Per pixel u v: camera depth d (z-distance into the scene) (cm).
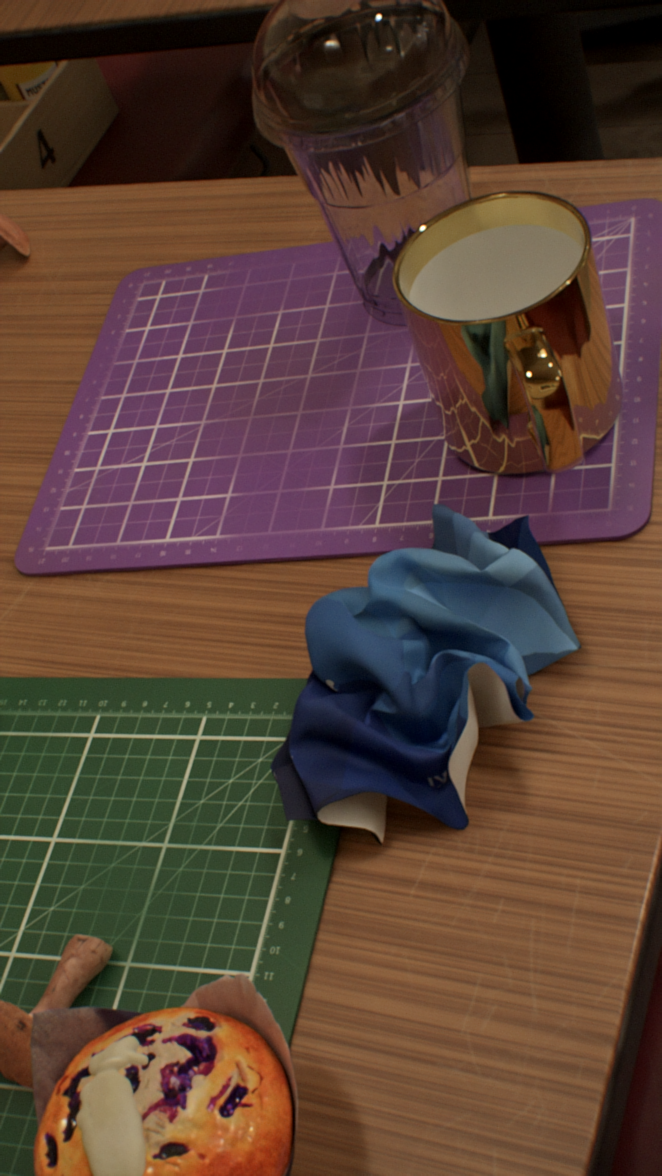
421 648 57.4
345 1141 49.7
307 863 56.5
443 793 56.9
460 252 65.5
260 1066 46.7
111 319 82.3
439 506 63.7
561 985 50.8
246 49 153.7
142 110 152.1
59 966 54.8
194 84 152.2
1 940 58.6
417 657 57.3
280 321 77.7
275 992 53.6
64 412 79.0
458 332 59.7
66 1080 47.5
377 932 54.2
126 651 66.8
